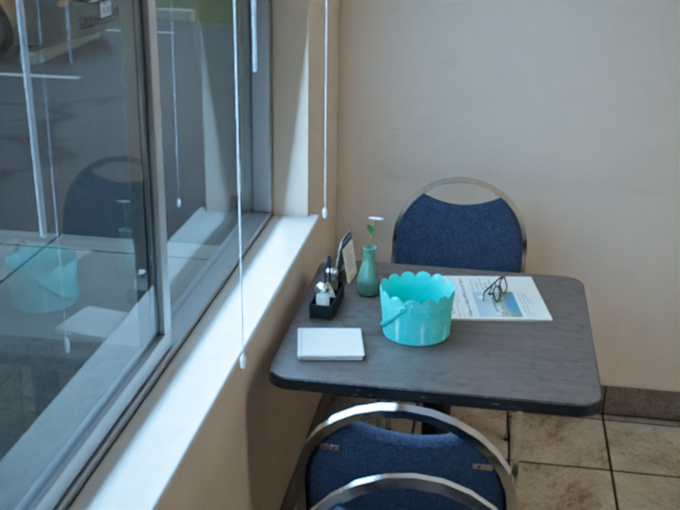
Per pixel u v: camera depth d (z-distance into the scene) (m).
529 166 3.385
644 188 3.350
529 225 3.459
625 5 3.153
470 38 3.265
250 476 2.474
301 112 2.875
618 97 3.257
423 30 3.280
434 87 3.341
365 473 1.950
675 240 3.396
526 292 2.769
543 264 3.501
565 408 2.213
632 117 3.273
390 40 3.308
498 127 3.354
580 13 3.183
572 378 2.318
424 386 2.270
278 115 2.889
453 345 2.468
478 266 3.217
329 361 2.377
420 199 3.210
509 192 3.428
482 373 2.334
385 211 3.524
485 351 2.440
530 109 3.316
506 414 3.434
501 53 3.266
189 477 1.935
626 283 3.478
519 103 3.315
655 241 3.408
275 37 2.809
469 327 2.566
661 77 3.214
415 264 3.240
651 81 3.223
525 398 2.227
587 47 3.217
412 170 3.455
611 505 3.138
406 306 2.415
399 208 3.511
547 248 3.478
